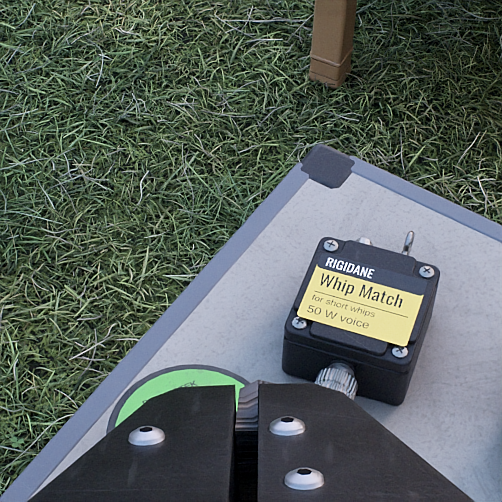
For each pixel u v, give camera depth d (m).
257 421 0.228
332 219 0.665
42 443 1.396
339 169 0.687
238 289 0.634
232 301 0.629
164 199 1.646
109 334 1.497
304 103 1.734
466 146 1.715
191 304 0.626
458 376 0.604
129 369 0.601
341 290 0.590
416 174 1.690
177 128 1.732
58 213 1.617
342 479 0.199
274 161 1.687
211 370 0.553
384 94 1.780
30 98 1.756
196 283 0.635
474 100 1.773
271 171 1.667
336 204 0.672
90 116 1.711
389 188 0.680
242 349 0.610
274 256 0.648
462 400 0.595
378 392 0.588
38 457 0.569
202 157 1.678
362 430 0.218
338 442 0.213
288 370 0.598
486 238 0.660
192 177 1.657
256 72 1.799
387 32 1.871
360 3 1.911
